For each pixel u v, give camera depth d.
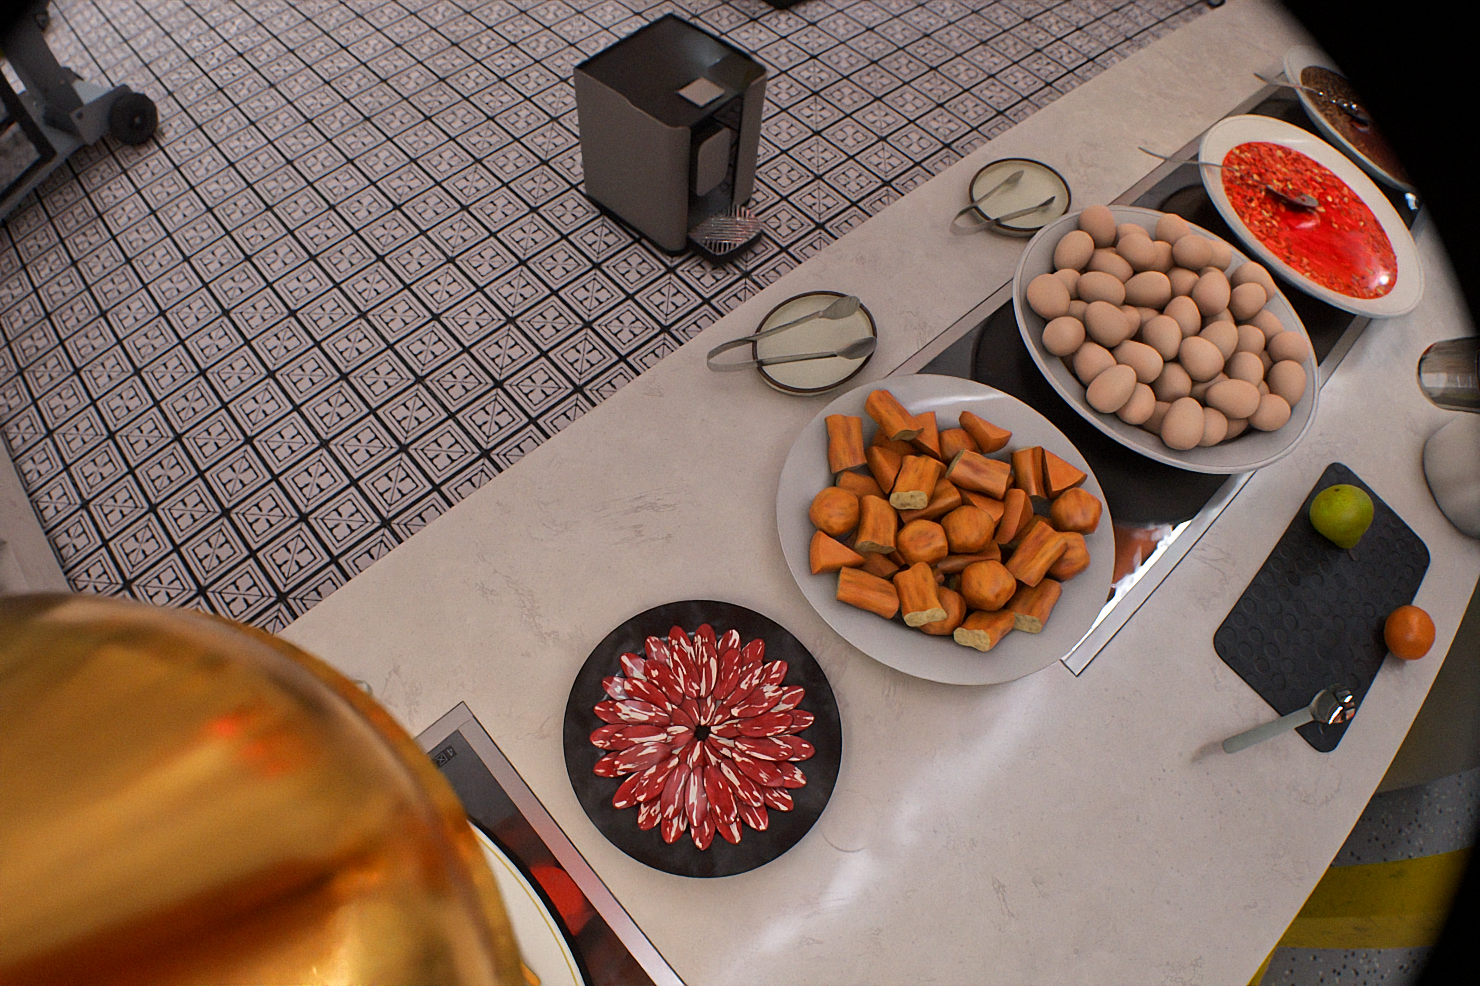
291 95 2.419
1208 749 0.724
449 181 2.235
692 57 1.817
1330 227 0.925
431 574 0.797
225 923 0.144
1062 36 2.547
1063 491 0.769
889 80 2.414
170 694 0.174
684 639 0.749
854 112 2.347
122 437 1.916
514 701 0.748
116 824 0.145
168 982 0.132
